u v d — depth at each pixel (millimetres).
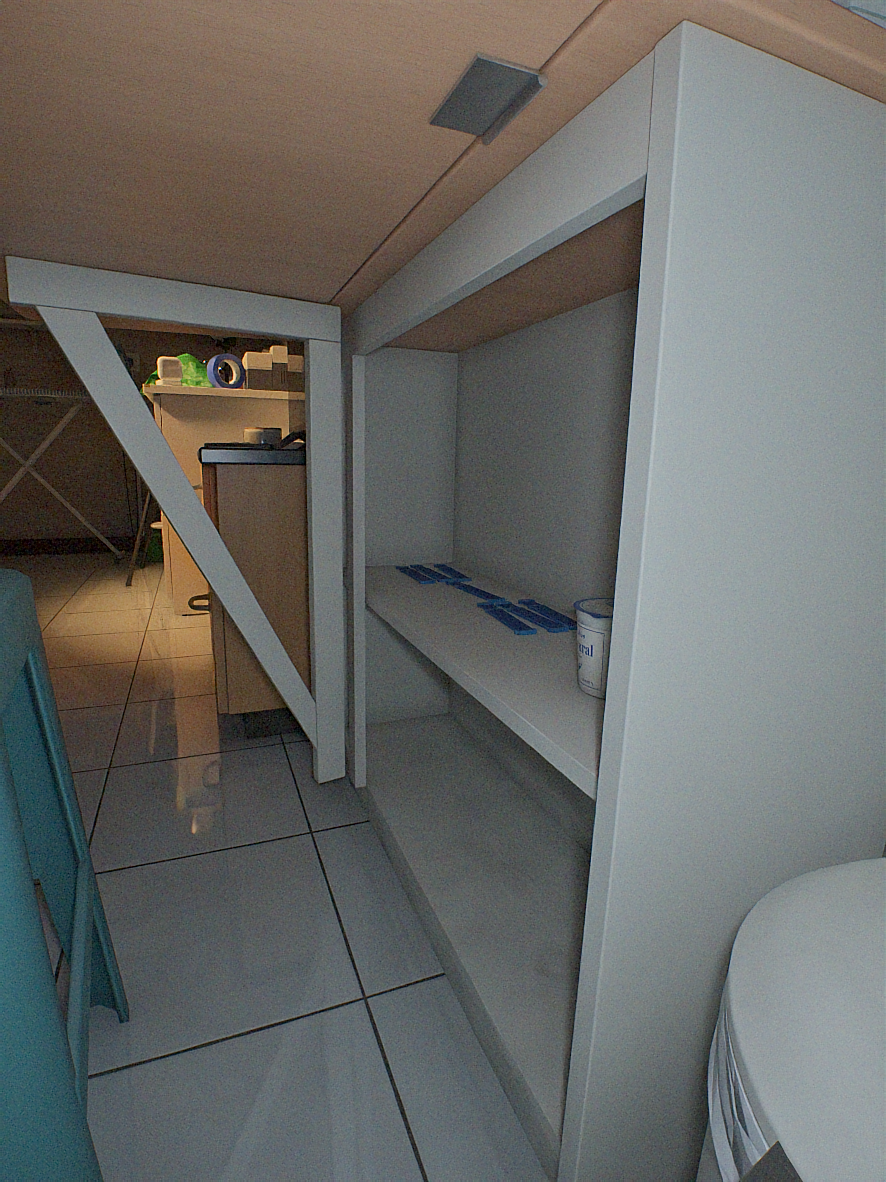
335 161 352
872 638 347
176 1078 513
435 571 951
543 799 815
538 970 551
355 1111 491
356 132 319
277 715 1171
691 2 218
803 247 270
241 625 702
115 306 572
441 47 249
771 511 295
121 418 594
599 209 294
